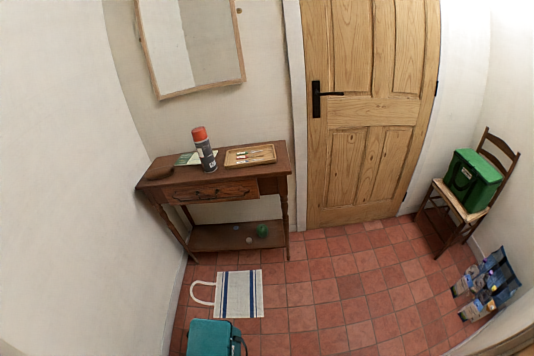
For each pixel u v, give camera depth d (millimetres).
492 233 778
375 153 1073
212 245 1248
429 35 619
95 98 632
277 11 649
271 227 1321
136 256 844
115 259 691
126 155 872
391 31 652
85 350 327
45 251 342
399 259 1149
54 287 332
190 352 659
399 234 1309
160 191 894
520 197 528
